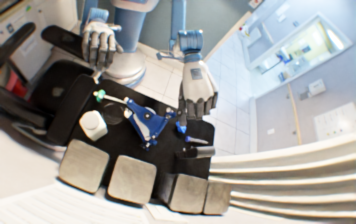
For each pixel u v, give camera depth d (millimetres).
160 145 534
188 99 380
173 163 530
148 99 581
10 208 56
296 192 349
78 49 506
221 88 2228
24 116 309
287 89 1723
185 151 467
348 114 757
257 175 624
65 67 709
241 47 3299
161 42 1587
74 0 1035
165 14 1229
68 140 406
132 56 1366
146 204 329
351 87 753
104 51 364
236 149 1919
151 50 1723
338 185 244
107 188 382
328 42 3265
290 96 1570
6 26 411
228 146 1869
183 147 574
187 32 385
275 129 1735
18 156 196
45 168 255
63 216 111
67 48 486
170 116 444
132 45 1273
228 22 1151
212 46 1475
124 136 486
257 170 528
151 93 1633
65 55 1287
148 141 378
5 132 285
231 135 1965
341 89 882
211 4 1029
